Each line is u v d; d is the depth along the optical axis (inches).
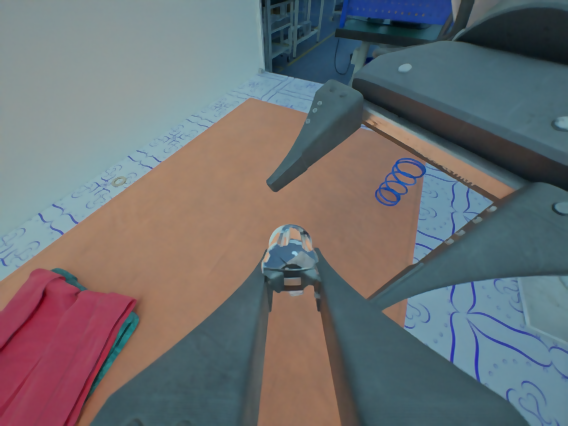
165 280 13.20
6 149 13.66
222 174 19.43
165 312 12.02
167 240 15.02
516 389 9.87
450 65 3.19
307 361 10.59
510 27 2.80
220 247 14.66
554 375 10.19
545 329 11.18
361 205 17.07
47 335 10.99
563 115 2.35
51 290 11.48
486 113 2.69
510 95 2.66
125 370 10.33
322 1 126.66
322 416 9.32
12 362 10.20
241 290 2.50
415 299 12.49
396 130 3.79
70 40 14.23
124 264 13.86
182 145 22.38
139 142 21.76
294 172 4.40
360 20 49.58
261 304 2.31
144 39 18.23
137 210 16.75
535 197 2.29
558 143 2.26
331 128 4.06
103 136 18.53
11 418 8.72
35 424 8.33
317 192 17.98
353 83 4.21
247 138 23.14
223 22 24.89
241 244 14.81
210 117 26.13
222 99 29.29
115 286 12.95
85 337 10.25
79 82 15.57
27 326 11.03
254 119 25.74
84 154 17.79
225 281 13.16
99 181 18.91
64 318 10.80
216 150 21.76
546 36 2.59
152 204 17.15
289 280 2.53
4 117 13.03
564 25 2.42
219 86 28.69
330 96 4.15
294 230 3.50
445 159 3.29
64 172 17.04
